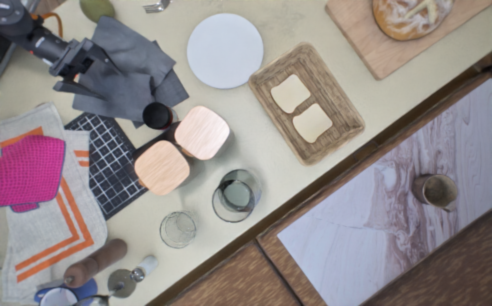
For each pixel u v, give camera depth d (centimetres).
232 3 73.2
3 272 69.8
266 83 72.1
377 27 70.6
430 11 62.5
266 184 71.4
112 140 71.7
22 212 70.1
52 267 70.6
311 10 73.1
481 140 100.3
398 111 71.9
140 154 67.6
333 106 71.4
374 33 70.5
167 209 71.3
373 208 99.6
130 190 71.2
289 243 99.3
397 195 99.8
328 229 99.4
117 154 71.6
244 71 71.6
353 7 70.8
